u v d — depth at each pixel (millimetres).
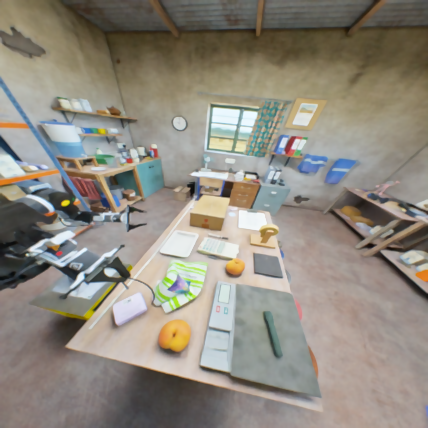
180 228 912
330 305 1281
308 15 1355
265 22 1465
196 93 2040
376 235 1809
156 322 466
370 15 1246
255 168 2652
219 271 660
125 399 742
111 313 476
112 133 2057
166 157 2794
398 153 2136
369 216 2534
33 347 872
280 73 1771
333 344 1033
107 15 1510
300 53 1637
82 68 1655
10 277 321
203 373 379
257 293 550
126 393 759
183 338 393
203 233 891
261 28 1544
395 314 1267
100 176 1664
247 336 429
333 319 1181
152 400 748
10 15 1125
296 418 743
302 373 372
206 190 2403
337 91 1797
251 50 1682
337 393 831
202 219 881
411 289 1517
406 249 1879
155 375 823
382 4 1140
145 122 2418
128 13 1471
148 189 2699
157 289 524
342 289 1436
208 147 2655
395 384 887
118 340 419
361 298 1371
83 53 1627
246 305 507
